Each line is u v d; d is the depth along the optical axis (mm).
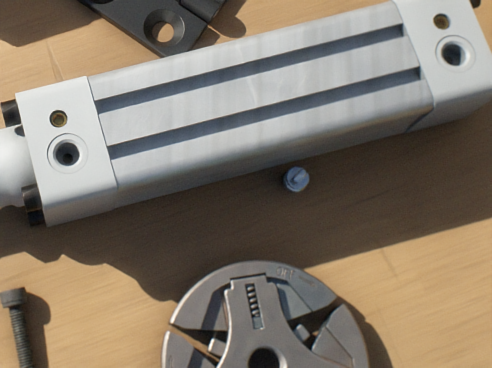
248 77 371
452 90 369
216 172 382
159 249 393
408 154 406
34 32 424
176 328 383
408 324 383
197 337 382
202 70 372
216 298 380
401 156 406
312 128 364
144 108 367
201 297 377
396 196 400
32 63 420
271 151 367
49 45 422
